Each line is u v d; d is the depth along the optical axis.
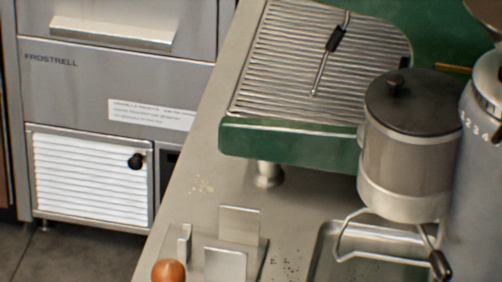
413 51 1.710
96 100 2.860
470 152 1.555
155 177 2.955
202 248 1.820
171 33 2.715
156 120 2.859
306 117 1.851
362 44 1.980
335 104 1.873
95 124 2.899
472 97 1.551
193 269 1.790
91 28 2.721
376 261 1.800
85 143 2.943
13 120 2.937
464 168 1.575
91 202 3.039
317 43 1.979
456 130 1.555
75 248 3.135
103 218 3.057
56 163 2.996
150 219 3.027
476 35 1.678
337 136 1.812
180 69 2.770
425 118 1.561
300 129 1.822
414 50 1.709
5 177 3.021
